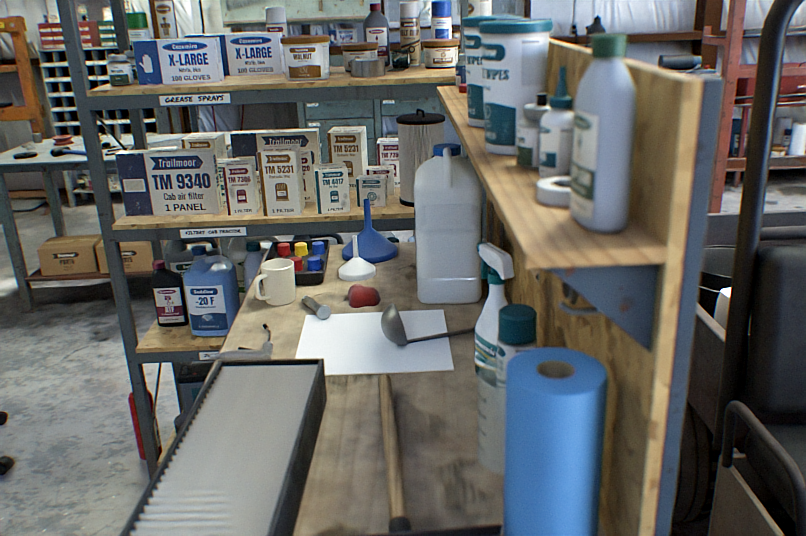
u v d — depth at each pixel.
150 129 6.125
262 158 2.158
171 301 2.459
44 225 5.724
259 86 2.062
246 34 2.261
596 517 0.903
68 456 2.765
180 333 2.445
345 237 5.157
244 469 1.029
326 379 1.424
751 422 1.396
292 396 1.223
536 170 1.045
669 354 0.764
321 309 1.667
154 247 2.649
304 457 1.109
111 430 2.923
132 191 2.251
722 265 2.250
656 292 0.756
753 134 1.399
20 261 3.992
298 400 1.207
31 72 5.861
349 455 1.185
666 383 0.777
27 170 3.815
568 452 0.831
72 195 6.175
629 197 0.755
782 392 1.495
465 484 1.104
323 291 1.851
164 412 3.037
